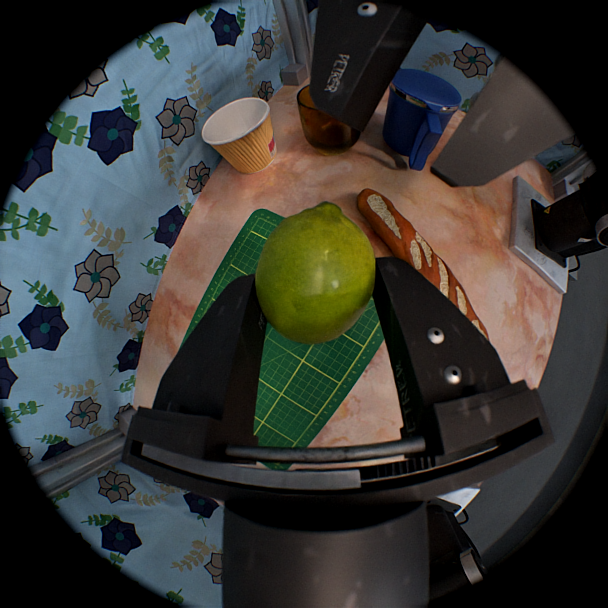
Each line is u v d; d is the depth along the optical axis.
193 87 0.133
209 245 0.252
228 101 0.190
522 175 0.185
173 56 0.082
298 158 0.239
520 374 0.186
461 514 0.761
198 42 0.086
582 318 0.664
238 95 0.195
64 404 0.132
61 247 0.103
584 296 0.660
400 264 0.087
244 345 0.079
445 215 0.210
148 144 0.140
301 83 0.241
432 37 0.094
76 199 0.099
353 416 0.220
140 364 0.268
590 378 0.608
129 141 0.118
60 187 0.077
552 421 0.684
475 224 0.203
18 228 0.052
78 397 0.156
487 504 0.729
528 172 0.182
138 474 0.207
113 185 0.131
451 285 0.183
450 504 0.173
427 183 0.213
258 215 0.240
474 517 0.735
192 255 0.256
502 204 0.195
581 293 0.669
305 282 0.073
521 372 0.186
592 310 0.634
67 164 0.072
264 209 0.239
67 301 0.127
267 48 0.157
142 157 0.144
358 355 0.219
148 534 0.122
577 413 0.619
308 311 0.077
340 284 0.073
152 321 0.264
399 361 0.070
